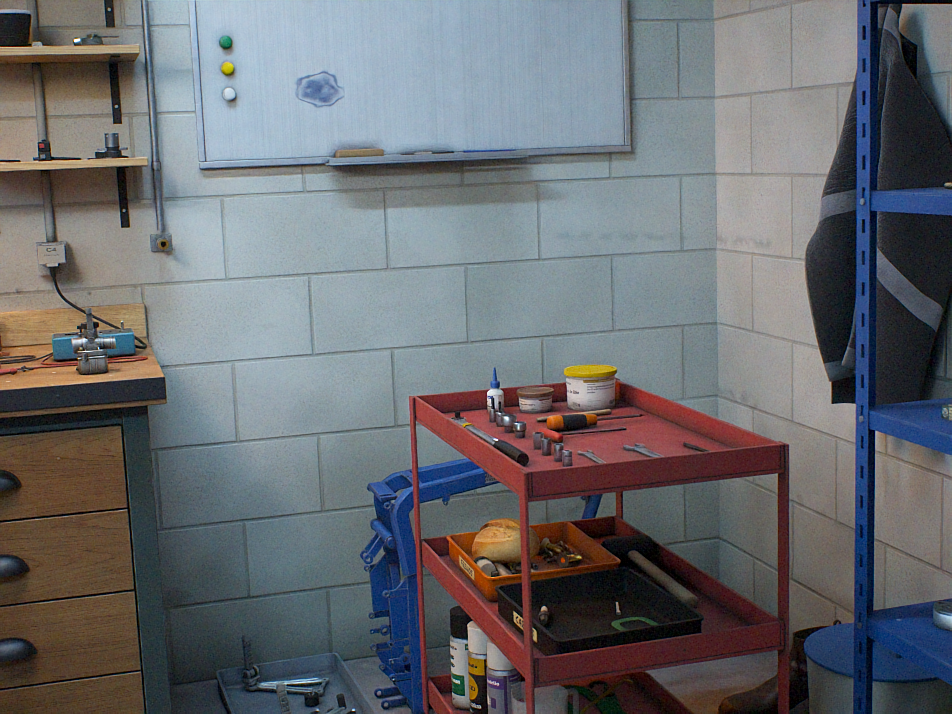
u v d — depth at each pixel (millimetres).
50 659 2645
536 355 3501
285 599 3398
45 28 3052
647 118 3499
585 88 3424
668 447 2357
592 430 2523
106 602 2661
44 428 2586
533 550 2633
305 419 3349
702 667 3334
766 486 3444
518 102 3379
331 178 3286
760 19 3280
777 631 2215
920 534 2811
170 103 3153
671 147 3530
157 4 3114
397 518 3022
